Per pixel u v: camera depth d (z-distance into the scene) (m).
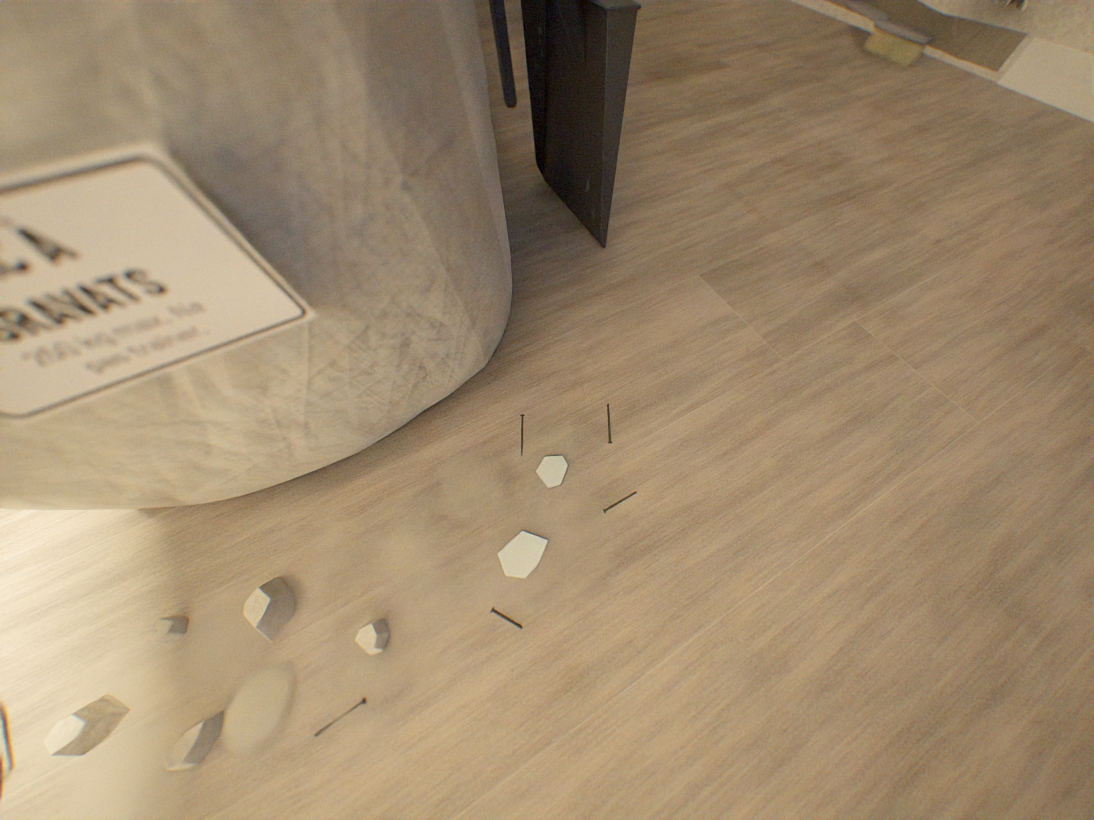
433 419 0.463
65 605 0.362
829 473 0.427
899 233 0.640
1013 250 0.618
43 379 0.177
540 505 0.410
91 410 0.214
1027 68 0.878
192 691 0.329
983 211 0.671
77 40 0.132
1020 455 0.438
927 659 0.339
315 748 0.310
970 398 0.476
